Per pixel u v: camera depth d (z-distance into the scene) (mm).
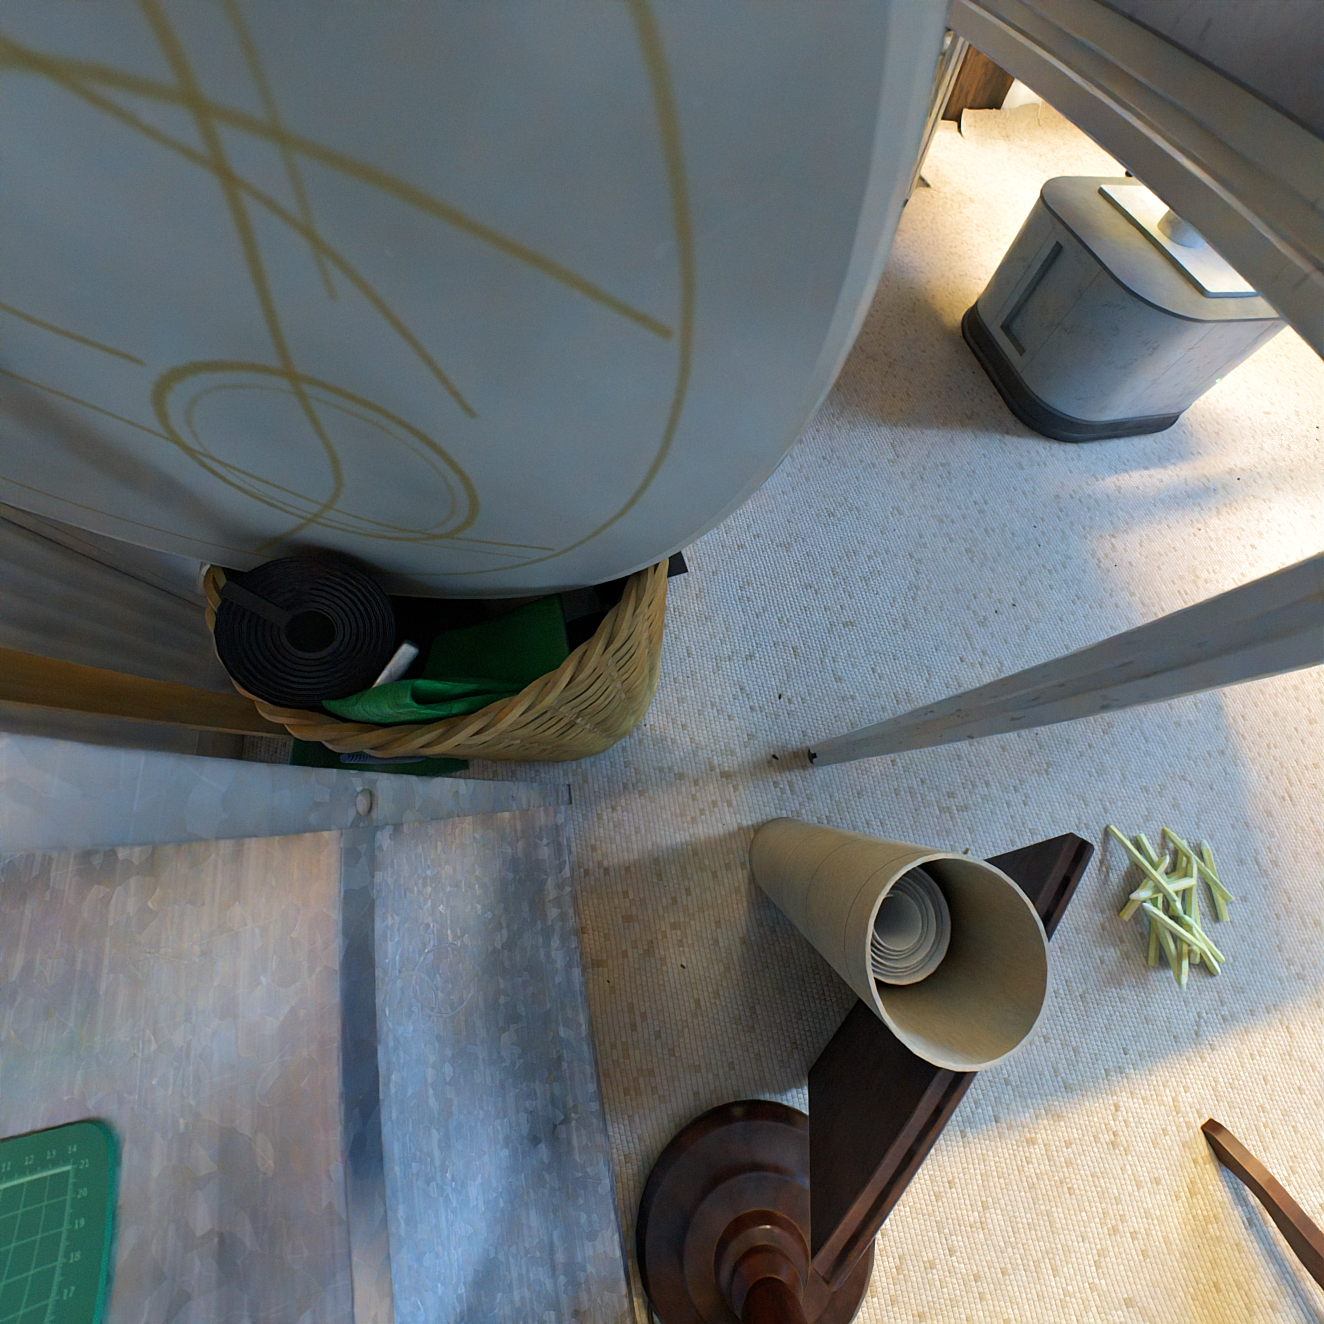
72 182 82
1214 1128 486
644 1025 560
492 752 350
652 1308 424
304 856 195
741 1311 365
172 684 443
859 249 99
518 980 540
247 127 77
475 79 73
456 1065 504
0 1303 130
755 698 724
